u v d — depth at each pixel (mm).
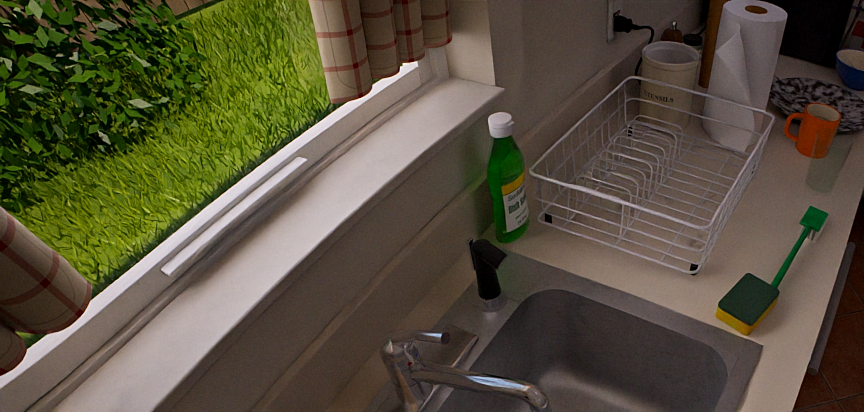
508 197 899
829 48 1388
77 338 513
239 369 626
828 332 1157
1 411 474
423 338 646
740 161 1144
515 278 926
